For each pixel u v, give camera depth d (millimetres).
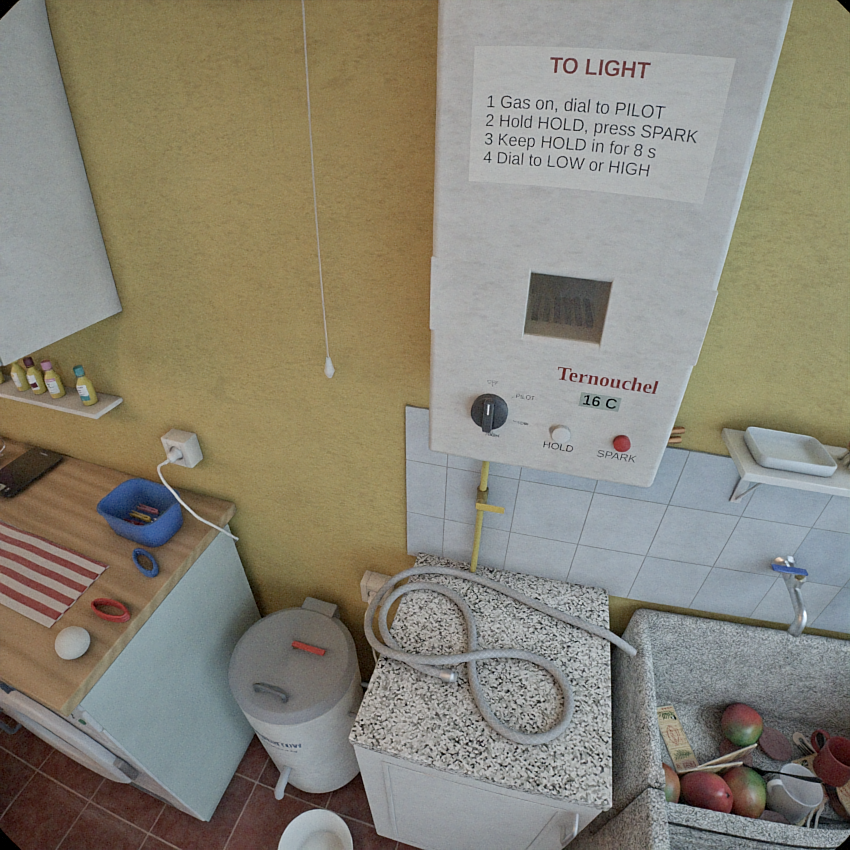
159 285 904
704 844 691
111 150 766
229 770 1321
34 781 1259
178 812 1237
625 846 694
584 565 987
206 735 1182
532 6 357
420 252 732
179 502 1113
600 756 702
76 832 1158
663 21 337
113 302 938
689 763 985
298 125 668
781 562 834
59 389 1110
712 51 338
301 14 578
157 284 904
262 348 918
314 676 1073
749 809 843
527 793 692
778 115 498
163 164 757
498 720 750
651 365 507
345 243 756
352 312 822
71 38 667
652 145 392
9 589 919
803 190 533
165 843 1165
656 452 562
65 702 727
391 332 823
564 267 478
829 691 954
